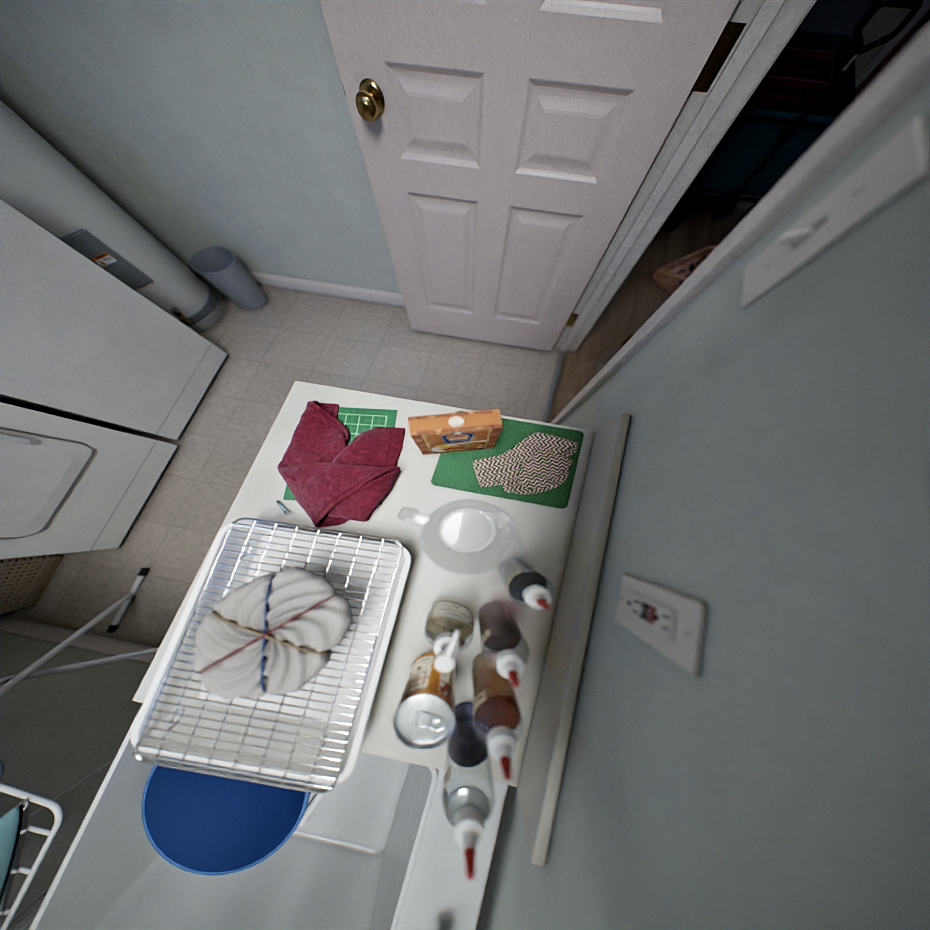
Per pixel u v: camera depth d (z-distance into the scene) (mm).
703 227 1807
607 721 290
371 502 460
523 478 494
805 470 185
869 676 133
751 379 247
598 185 798
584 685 347
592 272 1063
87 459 1101
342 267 1473
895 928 108
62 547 1124
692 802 190
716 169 1489
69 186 1034
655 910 192
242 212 1266
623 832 233
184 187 1201
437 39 601
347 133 920
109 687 1001
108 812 445
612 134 697
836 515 162
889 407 154
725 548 222
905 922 106
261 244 1421
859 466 159
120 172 1187
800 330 217
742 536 212
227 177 1127
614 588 348
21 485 957
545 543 480
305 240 1351
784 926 135
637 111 649
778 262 251
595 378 650
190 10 730
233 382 1547
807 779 142
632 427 428
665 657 246
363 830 659
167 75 861
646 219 879
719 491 244
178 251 1572
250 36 754
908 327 157
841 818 128
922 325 152
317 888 577
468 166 810
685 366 345
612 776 262
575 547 453
